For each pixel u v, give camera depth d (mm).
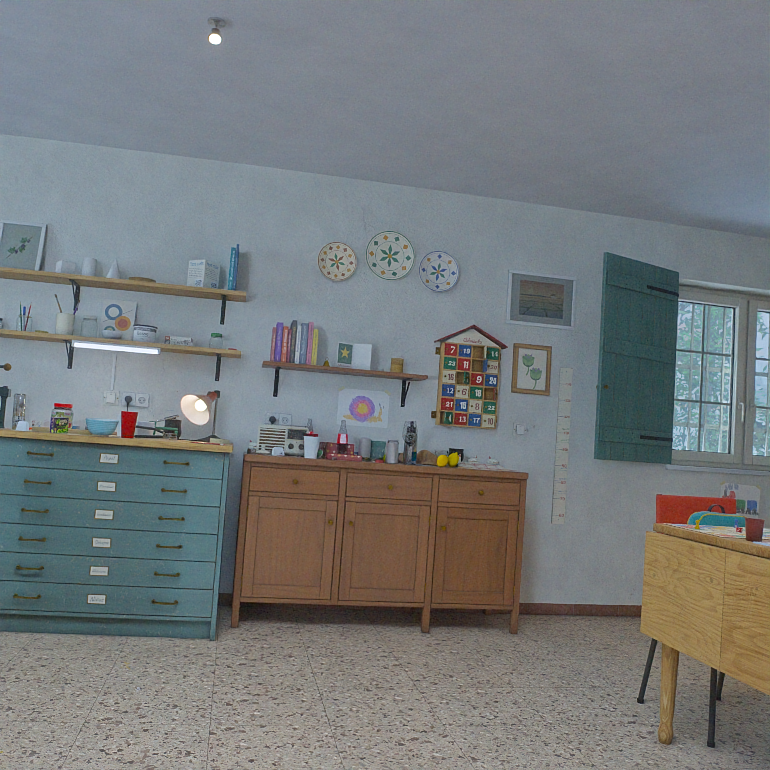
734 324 4997
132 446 3371
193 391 4116
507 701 2849
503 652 3544
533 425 4480
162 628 3376
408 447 3948
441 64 2957
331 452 4013
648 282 4478
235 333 4177
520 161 3907
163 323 4106
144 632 3361
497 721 2630
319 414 4241
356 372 4093
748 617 2064
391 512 3821
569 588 4465
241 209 4223
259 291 4216
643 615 2594
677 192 4171
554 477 4474
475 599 3878
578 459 4523
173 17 2738
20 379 3947
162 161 4154
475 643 3675
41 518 3278
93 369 4022
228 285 3992
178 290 3963
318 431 4234
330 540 3753
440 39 2770
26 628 3266
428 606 3829
